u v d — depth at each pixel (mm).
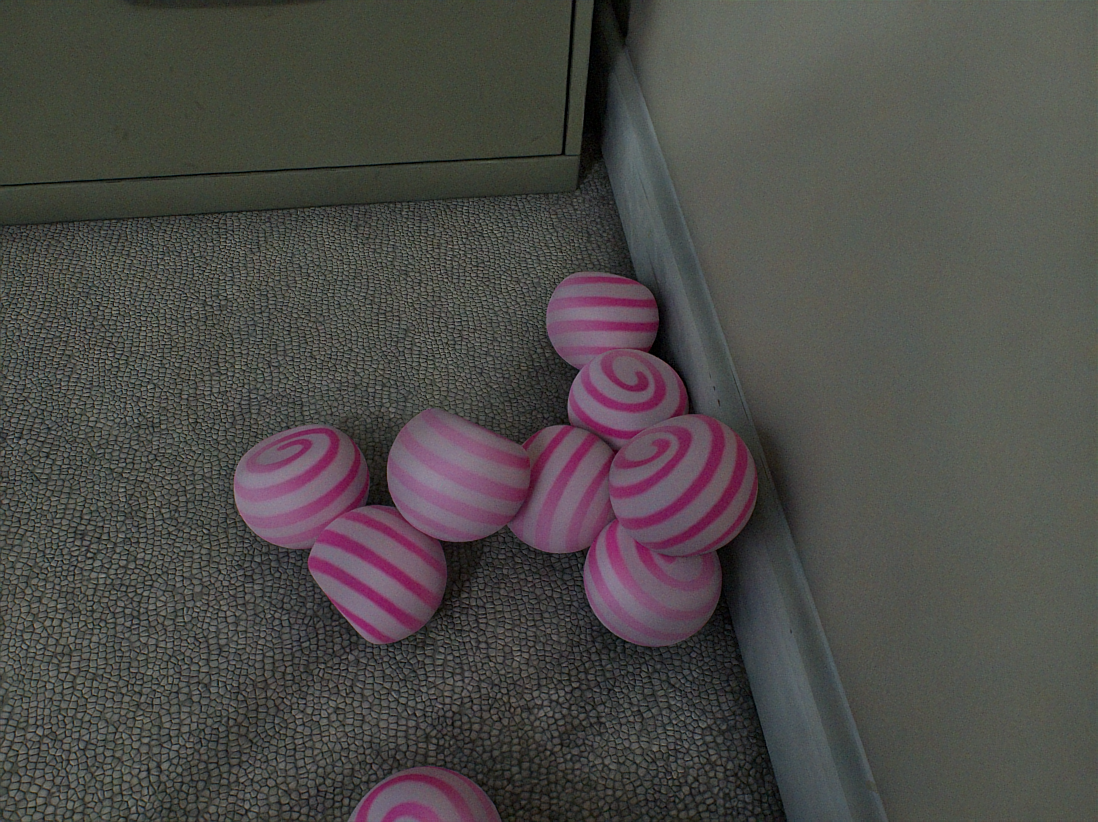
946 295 282
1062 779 248
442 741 446
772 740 437
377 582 426
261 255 637
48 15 524
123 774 430
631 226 635
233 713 449
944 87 273
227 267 629
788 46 382
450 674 466
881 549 340
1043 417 242
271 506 456
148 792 426
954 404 283
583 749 447
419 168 652
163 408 556
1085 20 214
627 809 431
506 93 610
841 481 369
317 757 439
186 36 546
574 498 461
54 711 446
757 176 431
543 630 483
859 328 342
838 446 369
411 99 603
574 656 475
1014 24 239
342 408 562
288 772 434
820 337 377
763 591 431
